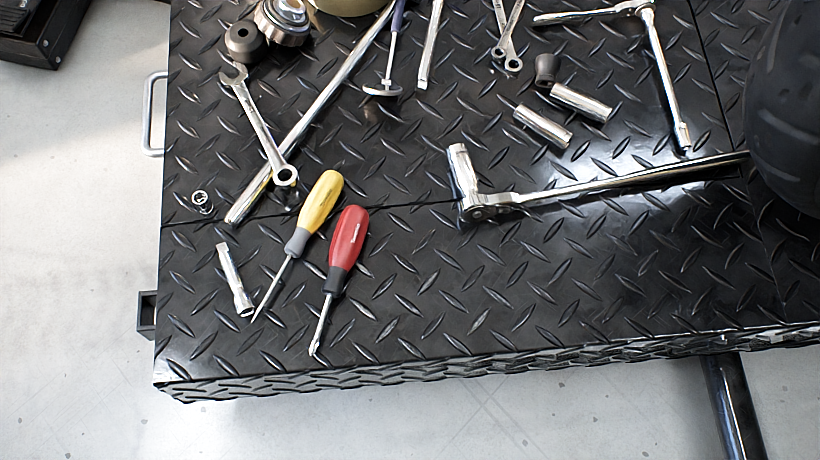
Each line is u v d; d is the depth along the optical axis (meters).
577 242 0.696
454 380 0.832
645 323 0.665
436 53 0.783
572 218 0.706
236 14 0.804
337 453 0.801
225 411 0.819
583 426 0.812
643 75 0.770
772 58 0.521
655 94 0.762
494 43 0.788
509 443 0.805
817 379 0.833
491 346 0.657
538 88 0.765
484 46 0.787
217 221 0.710
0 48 0.968
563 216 0.707
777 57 0.509
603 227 0.702
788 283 0.680
